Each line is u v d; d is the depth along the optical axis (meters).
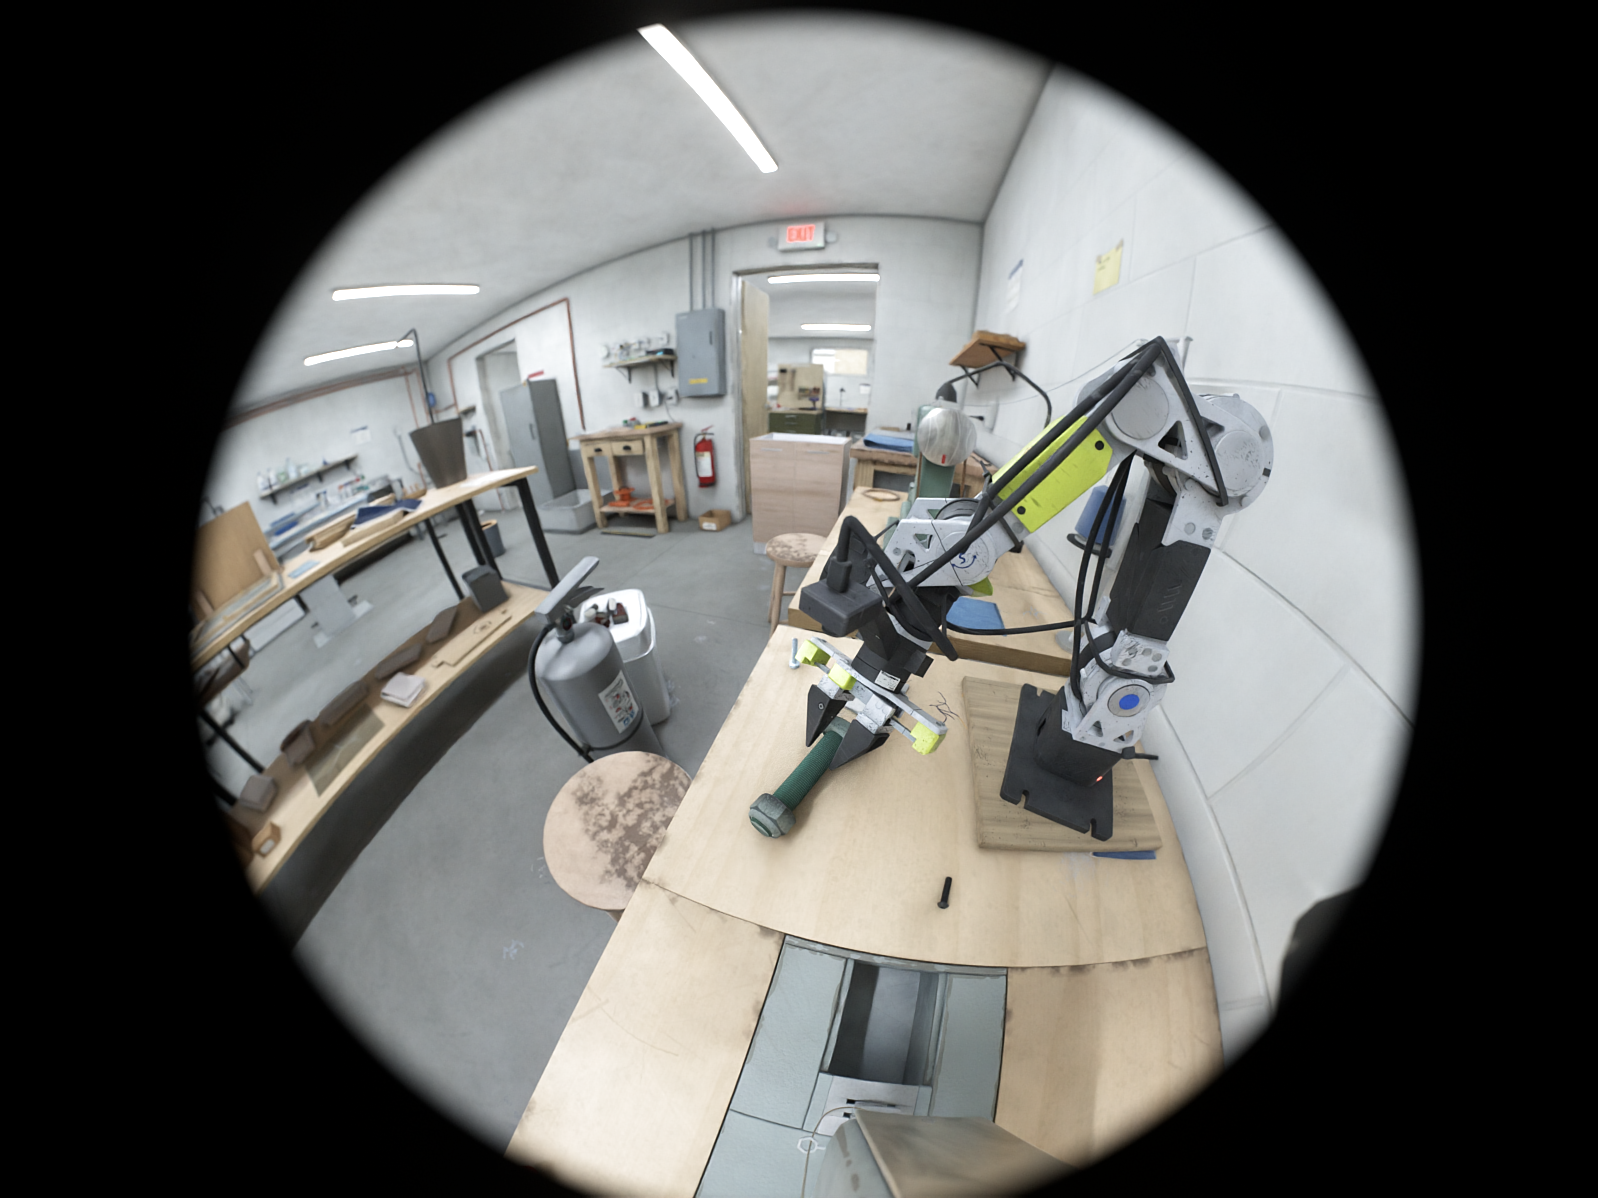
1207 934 0.134
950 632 0.524
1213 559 0.253
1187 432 0.117
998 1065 0.111
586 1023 0.128
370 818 0.646
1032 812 0.268
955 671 0.451
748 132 0.642
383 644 1.429
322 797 0.434
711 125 0.597
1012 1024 0.134
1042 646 0.500
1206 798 0.207
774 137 0.706
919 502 0.288
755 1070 0.121
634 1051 0.120
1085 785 0.273
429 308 1.377
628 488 2.912
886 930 0.207
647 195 1.043
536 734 1.126
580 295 1.985
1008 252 0.919
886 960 0.187
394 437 2.538
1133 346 0.357
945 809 0.292
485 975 0.443
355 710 0.716
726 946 0.194
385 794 0.743
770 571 2.256
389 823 0.667
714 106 0.474
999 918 0.205
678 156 0.768
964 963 0.180
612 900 0.382
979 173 0.791
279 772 0.398
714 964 0.182
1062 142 0.305
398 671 0.916
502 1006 0.396
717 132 0.645
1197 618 0.274
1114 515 0.217
